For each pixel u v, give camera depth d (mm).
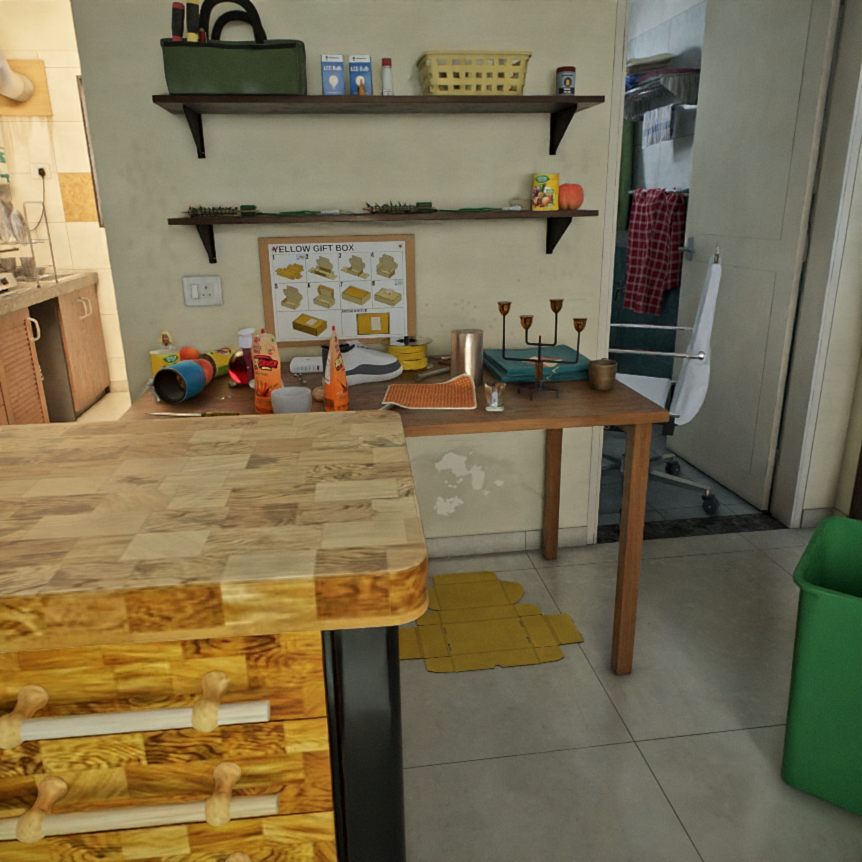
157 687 730
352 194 2157
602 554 2563
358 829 808
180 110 1959
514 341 2364
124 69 1978
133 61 1976
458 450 2454
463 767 1613
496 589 2339
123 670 720
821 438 2635
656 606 2232
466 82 1906
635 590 1840
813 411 2598
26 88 4228
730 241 2960
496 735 1707
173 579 659
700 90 3105
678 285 3801
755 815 1477
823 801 1508
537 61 2116
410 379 2009
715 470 3186
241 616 667
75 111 4394
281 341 2250
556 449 2403
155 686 729
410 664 1973
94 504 828
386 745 777
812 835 1429
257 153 2087
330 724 788
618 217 4370
